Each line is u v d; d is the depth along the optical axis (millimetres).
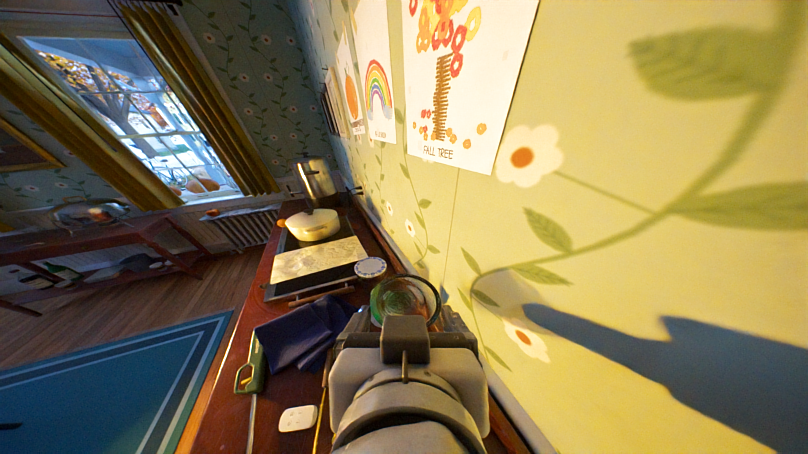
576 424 213
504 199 199
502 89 161
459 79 198
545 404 250
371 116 494
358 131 676
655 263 114
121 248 1953
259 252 2244
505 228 211
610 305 143
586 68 113
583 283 155
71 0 1076
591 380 178
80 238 1375
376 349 138
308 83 1621
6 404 1049
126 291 1800
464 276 333
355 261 670
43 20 1139
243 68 1452
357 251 722
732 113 79
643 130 101
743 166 80
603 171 121
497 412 299
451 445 69
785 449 94
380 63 347
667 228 105
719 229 90
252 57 1432
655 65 91
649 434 148
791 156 72
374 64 372
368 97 466
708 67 80
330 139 1842
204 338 1318
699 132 87
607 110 111
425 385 101
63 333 1435
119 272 1734
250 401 373
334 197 1224
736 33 73
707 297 100
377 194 752
